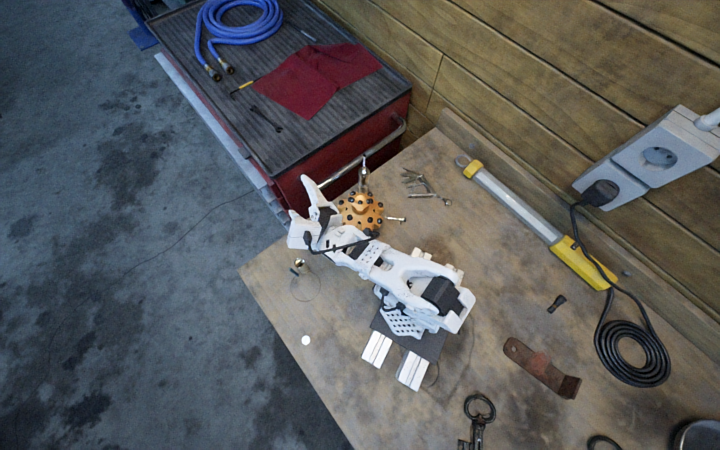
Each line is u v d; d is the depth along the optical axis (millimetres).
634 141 379
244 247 1518
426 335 490
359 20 750
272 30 767
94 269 1468
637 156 386
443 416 482
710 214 407
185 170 1712
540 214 634
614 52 382
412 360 480
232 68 705
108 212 1599
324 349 523
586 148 488
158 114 1888
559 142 519
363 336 533
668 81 358
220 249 1513
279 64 730
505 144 619
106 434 1188
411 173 677
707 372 510
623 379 499
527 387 499
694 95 347
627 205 491
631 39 361
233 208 1610
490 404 474
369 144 772
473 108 628
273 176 586
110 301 1404
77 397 1241
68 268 1470
